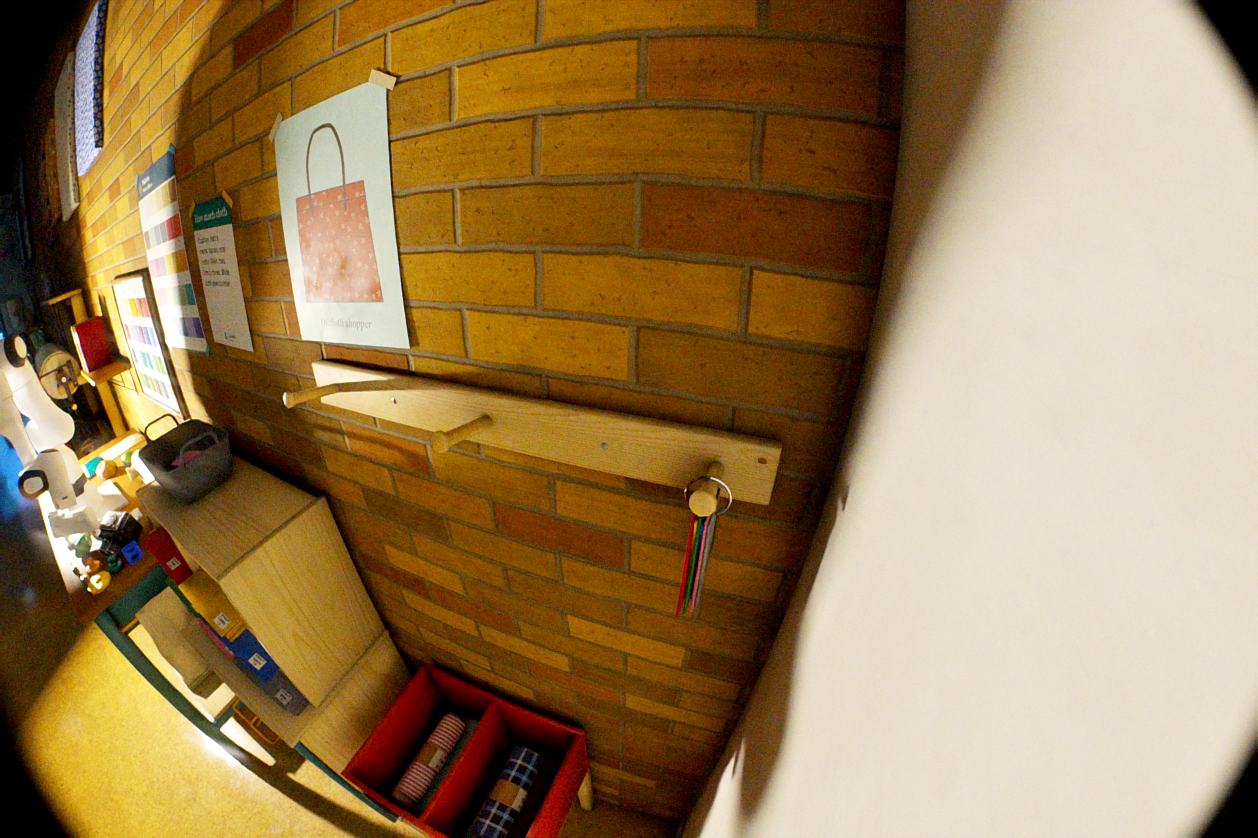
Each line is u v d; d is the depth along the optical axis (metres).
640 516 0.535
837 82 0.277
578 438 0.487
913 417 0.224
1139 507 0.057
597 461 0.493
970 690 0.104
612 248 0.401
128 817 0.591
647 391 0.457
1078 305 0.086
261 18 0.367
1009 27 0.098
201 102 0.466
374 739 0.768
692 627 0.601
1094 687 0.055
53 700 0.760
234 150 0.488
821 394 0.400
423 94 0.378
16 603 1.015
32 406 0.620
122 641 0.686
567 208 0.396
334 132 0.424
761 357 0.404
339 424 0.665
